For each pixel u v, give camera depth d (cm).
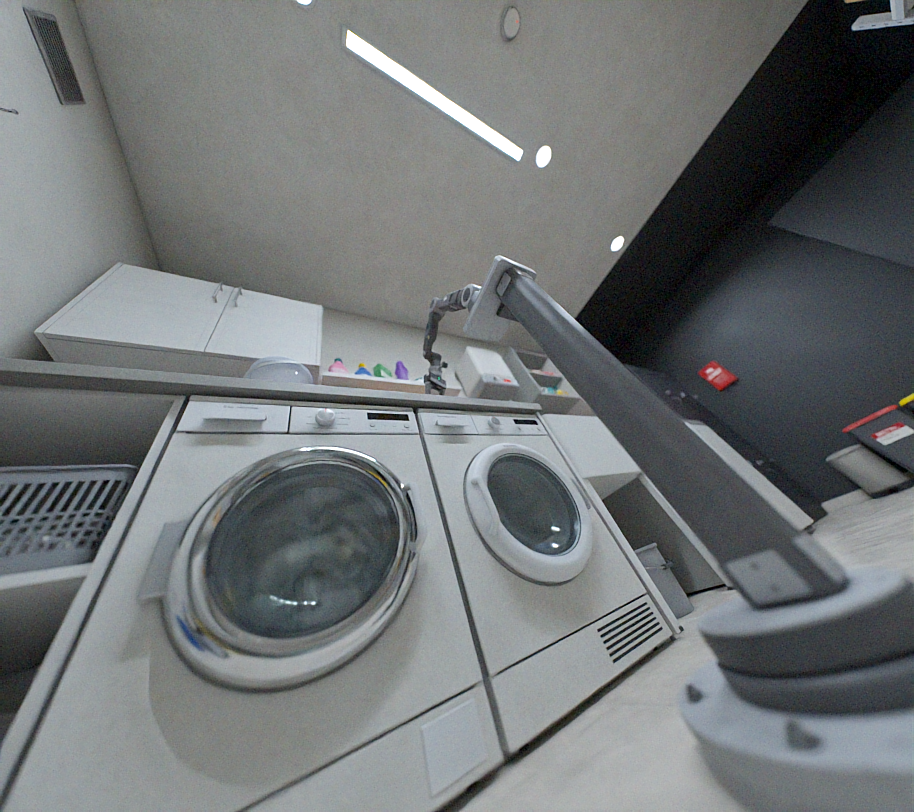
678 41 171.6
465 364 219.7
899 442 184.6
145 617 41.1
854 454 204.4
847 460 206.5
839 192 209.2
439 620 55.7
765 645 27.5
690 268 319.4
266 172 160.1
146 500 50.5
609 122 191.9
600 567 80.9
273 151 154.8
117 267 128.3
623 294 318.0
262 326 139.6
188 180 153.3
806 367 242.6
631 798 30.8
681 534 129.0
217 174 154.9
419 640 52.2
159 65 125.1
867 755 19.3
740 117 214.9
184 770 34.1
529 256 248.2
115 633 39.1
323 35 132.1
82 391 60.3
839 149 209.6
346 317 230.7
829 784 19.7
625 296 321.4
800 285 247.8
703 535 36.9
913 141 183.2
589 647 64.0
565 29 153.8
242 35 125.7
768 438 260.7
